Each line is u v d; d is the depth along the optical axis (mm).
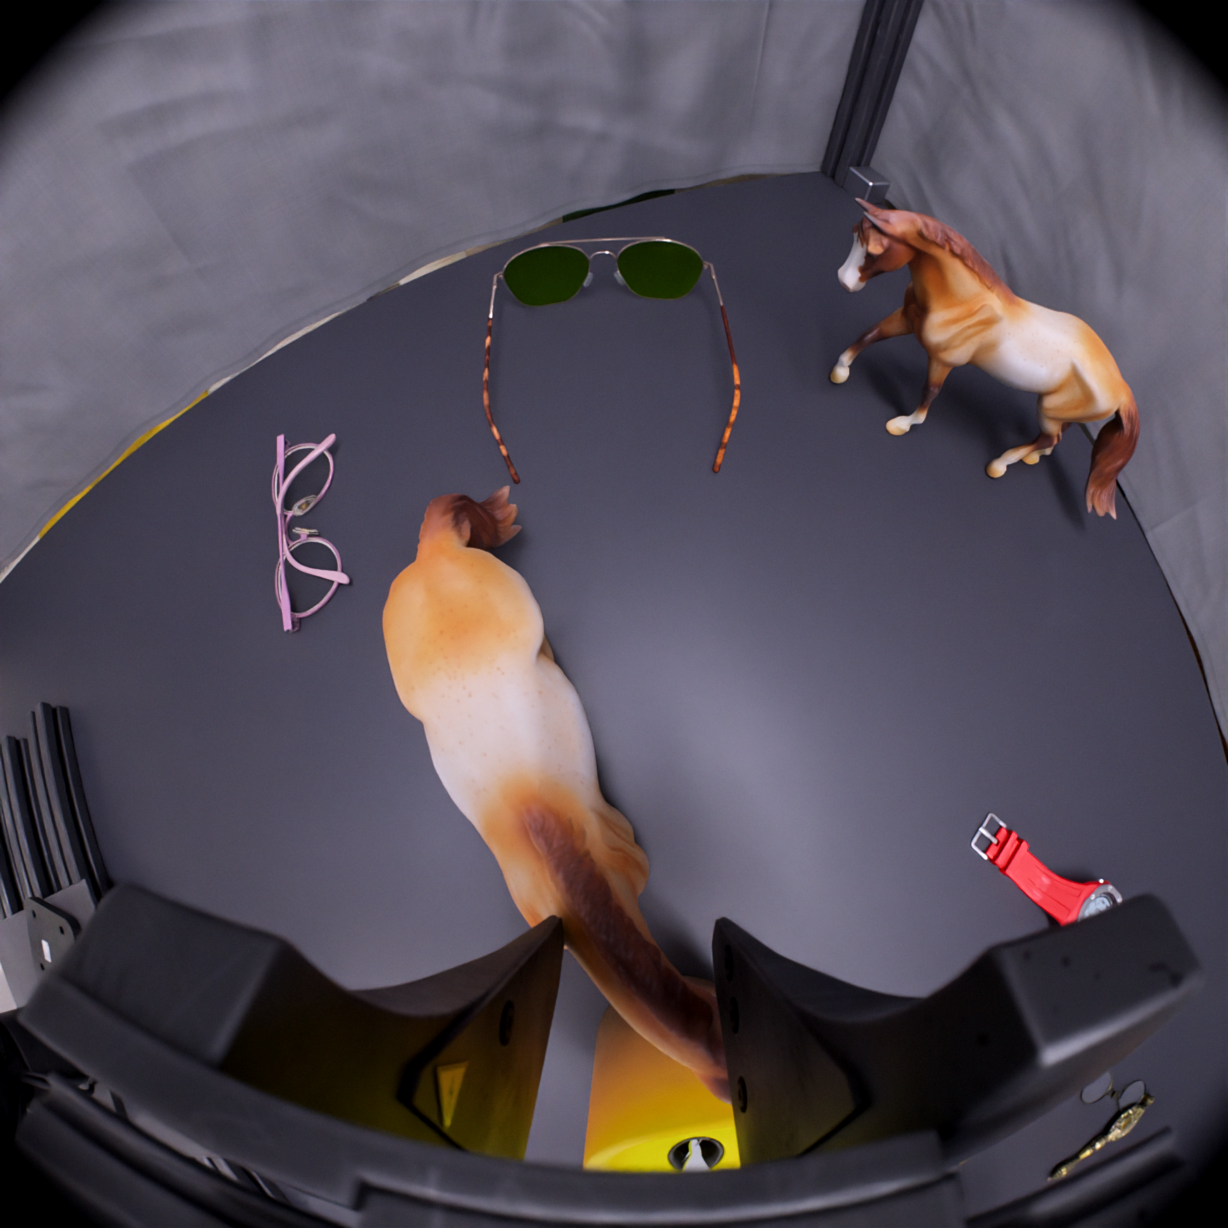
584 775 164
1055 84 160
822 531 300
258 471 313
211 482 312
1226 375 177
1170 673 277
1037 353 205
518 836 145
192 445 321
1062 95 163
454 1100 50
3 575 462
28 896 207
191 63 118
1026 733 270
